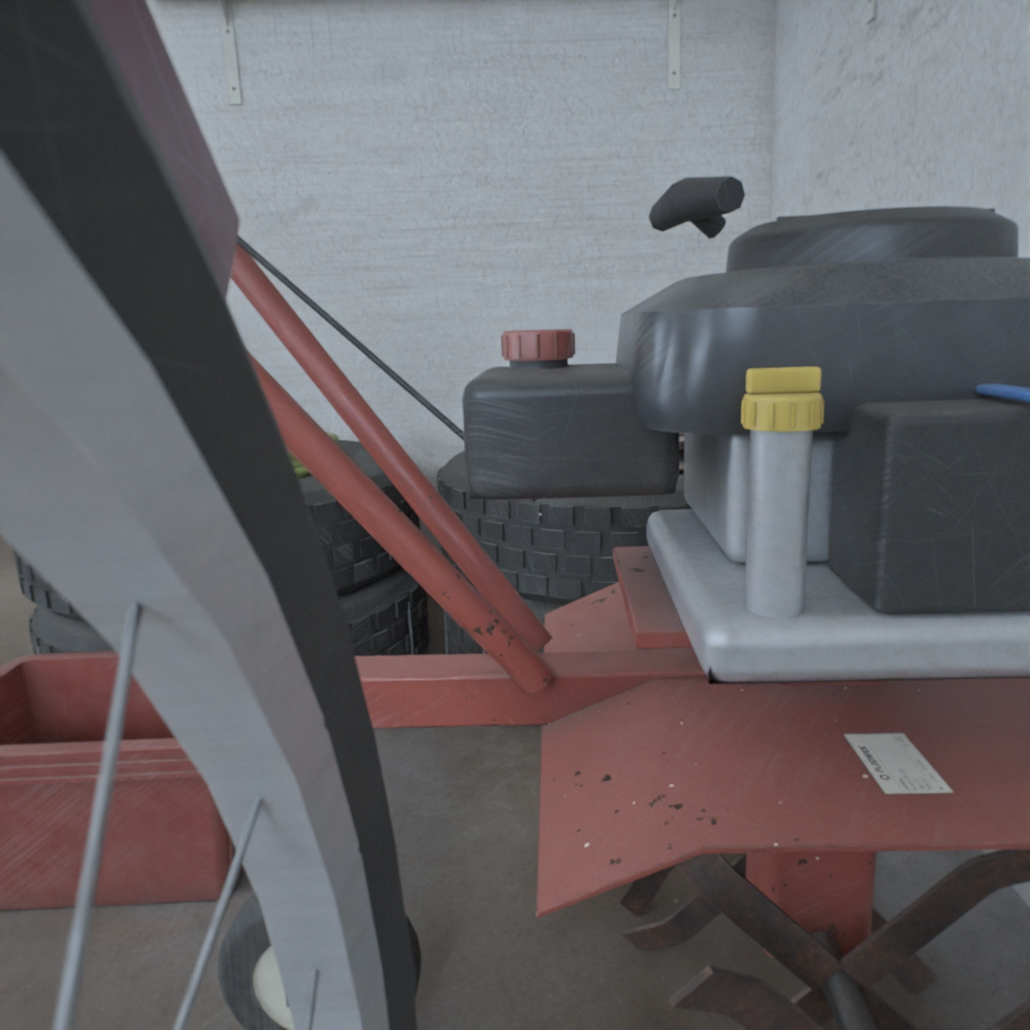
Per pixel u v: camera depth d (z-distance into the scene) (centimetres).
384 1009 22.4
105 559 10.4
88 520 9.7
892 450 36.3
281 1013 62.1
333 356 162.8
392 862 21.9
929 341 39.7
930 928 52.0
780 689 52.4
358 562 115.9
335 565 112.7
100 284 8.3
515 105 152.1
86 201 7.8
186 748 14.9
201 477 10.9
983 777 41.8
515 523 107.9
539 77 151.0
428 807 96.4
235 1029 66.5
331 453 46.4
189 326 9.9
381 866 21.3
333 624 16.3
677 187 42.8
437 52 150.1
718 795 41.0
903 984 68.2
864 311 39.6
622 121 152.7
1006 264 40.7
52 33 6.9
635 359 45.3
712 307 40.5
